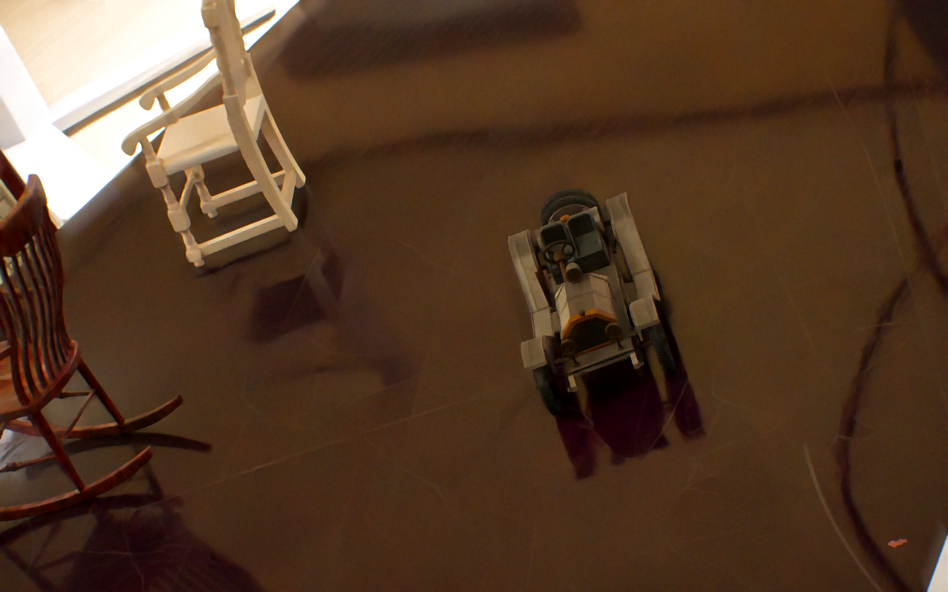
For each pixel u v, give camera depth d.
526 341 0.447
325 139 0.673
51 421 0.561
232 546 0.457
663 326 0.464
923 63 0.531
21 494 0.528
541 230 0.481
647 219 0.517
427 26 0.736
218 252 0.623
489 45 0.689
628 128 0.575
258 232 0.612
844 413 0.402
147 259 0.643
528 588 0.394
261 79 0.763
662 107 0.578
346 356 0.520
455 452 0.453
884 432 0.390
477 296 0.519
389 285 0.548
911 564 0.352
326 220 0.609
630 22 0.651
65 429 0.542
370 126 0.666
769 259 0.471
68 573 0.478
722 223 0.498
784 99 0.548
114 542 0.482
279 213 0.609
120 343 0.591
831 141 0.513
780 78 0.561
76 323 0.619
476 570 0.407
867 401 0.402
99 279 0.645
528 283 0.486
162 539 0.474
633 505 0.404
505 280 0.520
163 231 0.660
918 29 0.552
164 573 0.459
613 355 0.438
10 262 0.936
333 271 0.572
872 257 0.452
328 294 0.559
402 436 0.469
